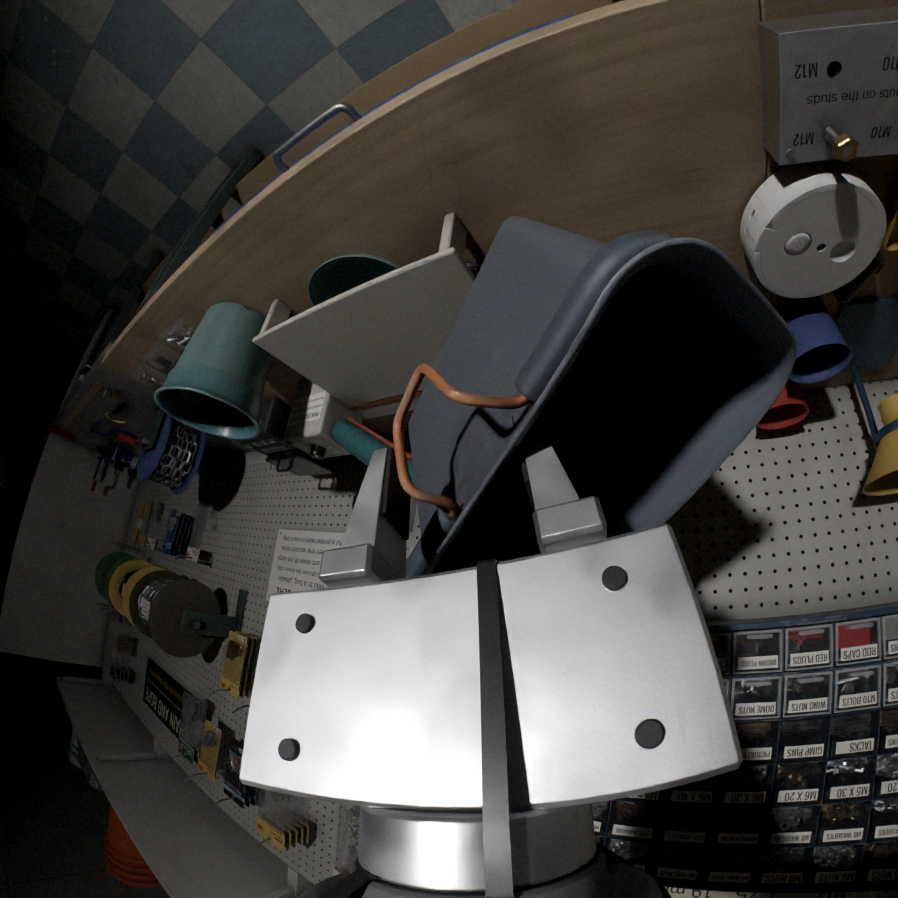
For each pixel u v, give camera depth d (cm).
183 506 149.6
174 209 125.2
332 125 80.7
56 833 100.7
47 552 142.6
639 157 26.7
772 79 15.6
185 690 104.7
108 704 129.8
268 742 8.3
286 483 114.1
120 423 118.1
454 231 34.8
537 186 31.6
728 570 50.6
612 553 9.1
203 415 55.8
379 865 5.4
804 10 11.1
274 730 8.5
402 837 5.6
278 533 106.8
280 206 35.5
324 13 65.1
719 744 5.4
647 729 6.1
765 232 25.7
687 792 30.8
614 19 16.8
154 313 52.9
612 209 32.4
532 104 24.3
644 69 19.6
